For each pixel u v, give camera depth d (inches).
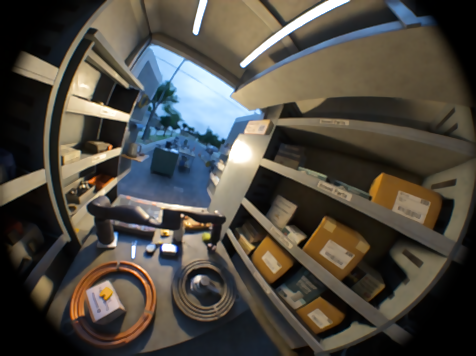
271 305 13.40
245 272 24.44
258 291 18.12
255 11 8.26
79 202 8.01
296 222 26.85
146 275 9.71
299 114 31.73
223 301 10.97
